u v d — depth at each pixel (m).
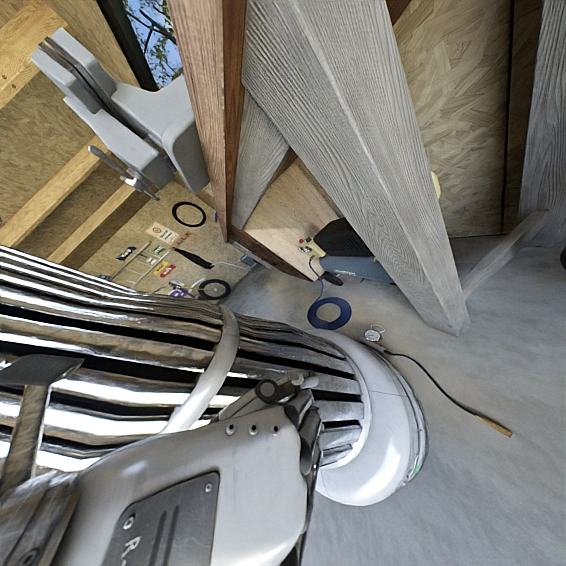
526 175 0.336
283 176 0.749
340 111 0.108
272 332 0.295
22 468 0.064
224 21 0.086
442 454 0.325
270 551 0.063
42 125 0.970
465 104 0.338
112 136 0.182
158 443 0.078
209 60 0.106
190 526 0.060
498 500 0.261
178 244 2.656
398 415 0.284
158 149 0.210
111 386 0.122
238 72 0.119
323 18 0.083
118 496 0.060
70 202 1.470
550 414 0.281
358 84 0.102
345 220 0.535
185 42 0.104
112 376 0.123
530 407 0.298
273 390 0.125
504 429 0.295
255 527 0.066
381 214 0.173
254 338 0.261
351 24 0.088
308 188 0.815
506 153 0.375
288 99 0.119
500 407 0.318
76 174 1.252
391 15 0.253
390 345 0.532
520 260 0.459
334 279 0.856
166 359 0.142
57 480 0.063
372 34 0.094
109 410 0.125
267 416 0.099
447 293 0.286
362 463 0.264
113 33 0.657
